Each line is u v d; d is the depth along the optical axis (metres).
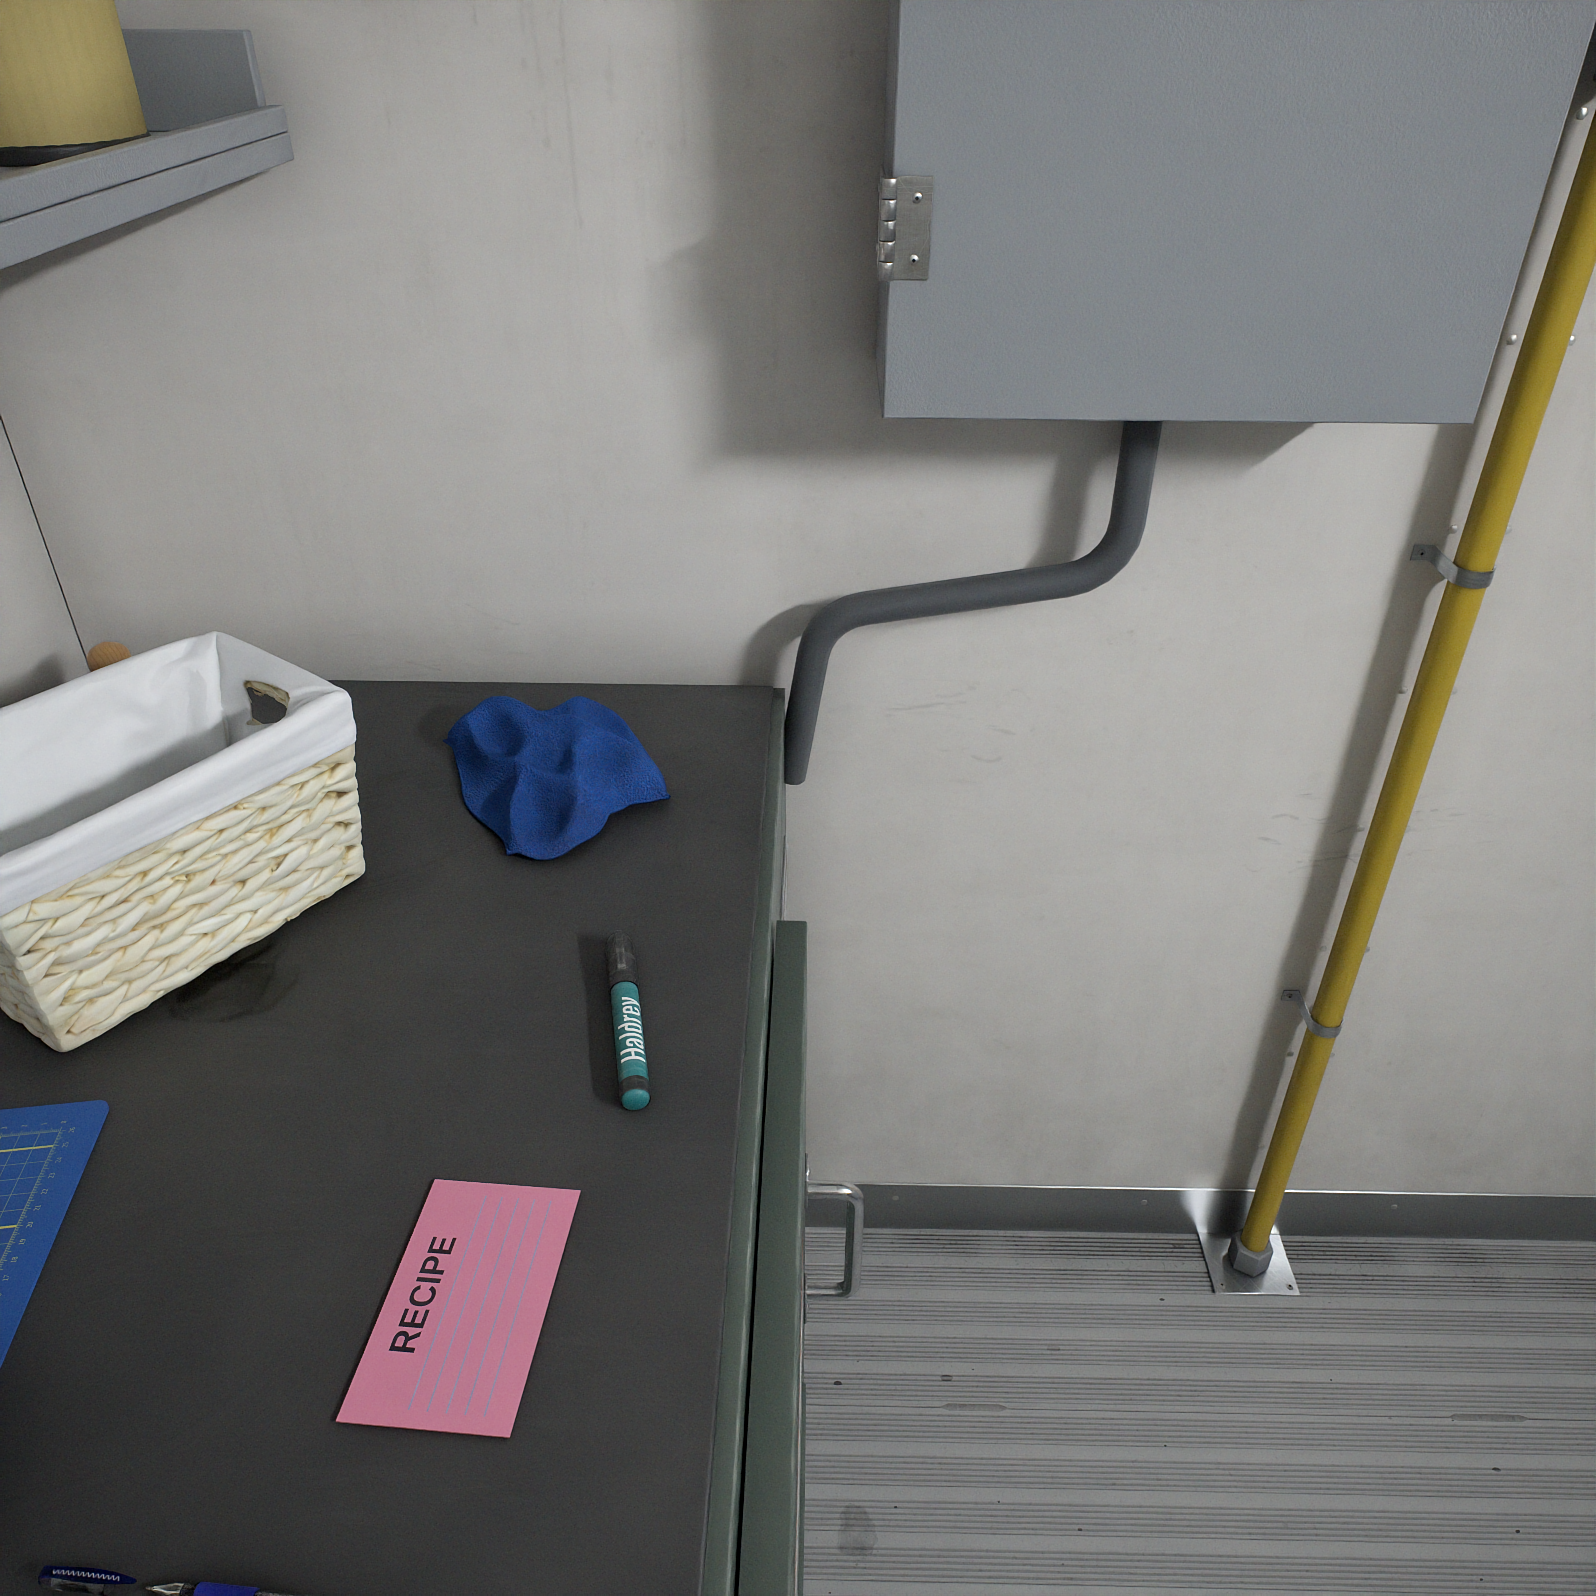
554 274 0.928
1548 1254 1.513
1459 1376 1.380
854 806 1.190
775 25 0.838
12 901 0.638
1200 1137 1.438
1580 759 1.146
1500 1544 1.236
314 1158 0.651
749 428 0.990
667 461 1.006
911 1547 1.230
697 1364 0.557
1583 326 0.936
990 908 1.256
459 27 0.842
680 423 0.989
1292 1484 1.282
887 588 1.013
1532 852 1.206
